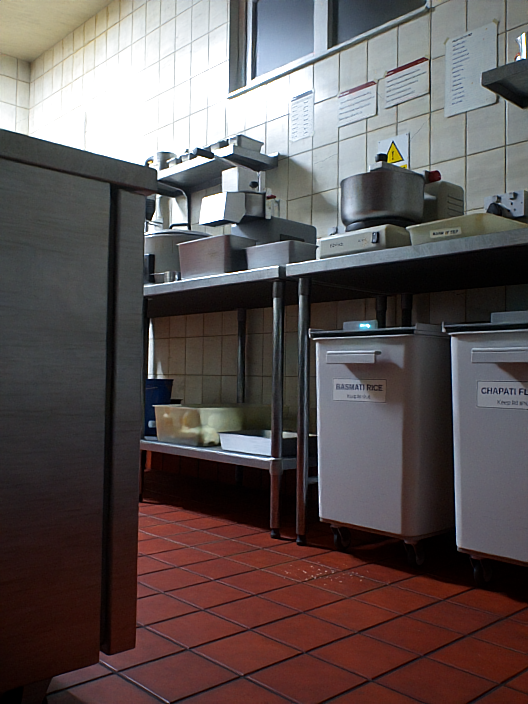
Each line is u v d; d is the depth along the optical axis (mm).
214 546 2152
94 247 1000
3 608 900
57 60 4963
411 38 2695
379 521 1924
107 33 4447
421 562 1929
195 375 3636
